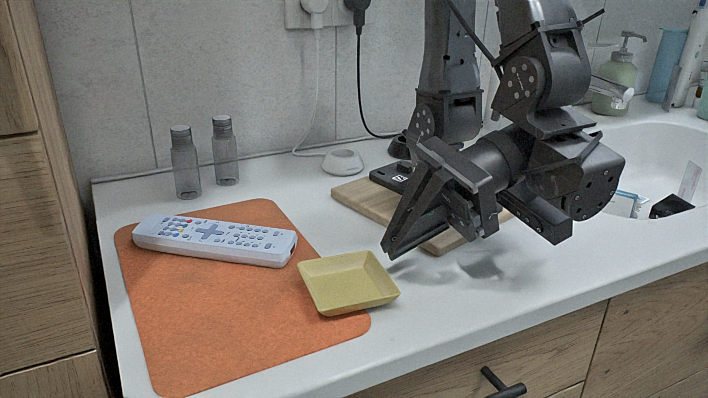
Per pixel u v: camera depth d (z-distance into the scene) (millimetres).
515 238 669
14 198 415
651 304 685
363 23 833
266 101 855
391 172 781
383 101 953
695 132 1052
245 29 793
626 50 1069
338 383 462
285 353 481
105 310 797
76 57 710
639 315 683
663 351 761
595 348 670
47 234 438
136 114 775
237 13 778
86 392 517
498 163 534
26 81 393
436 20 619
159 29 741
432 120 645
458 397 577
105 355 591
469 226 523
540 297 564
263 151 888
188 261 606
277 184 792
